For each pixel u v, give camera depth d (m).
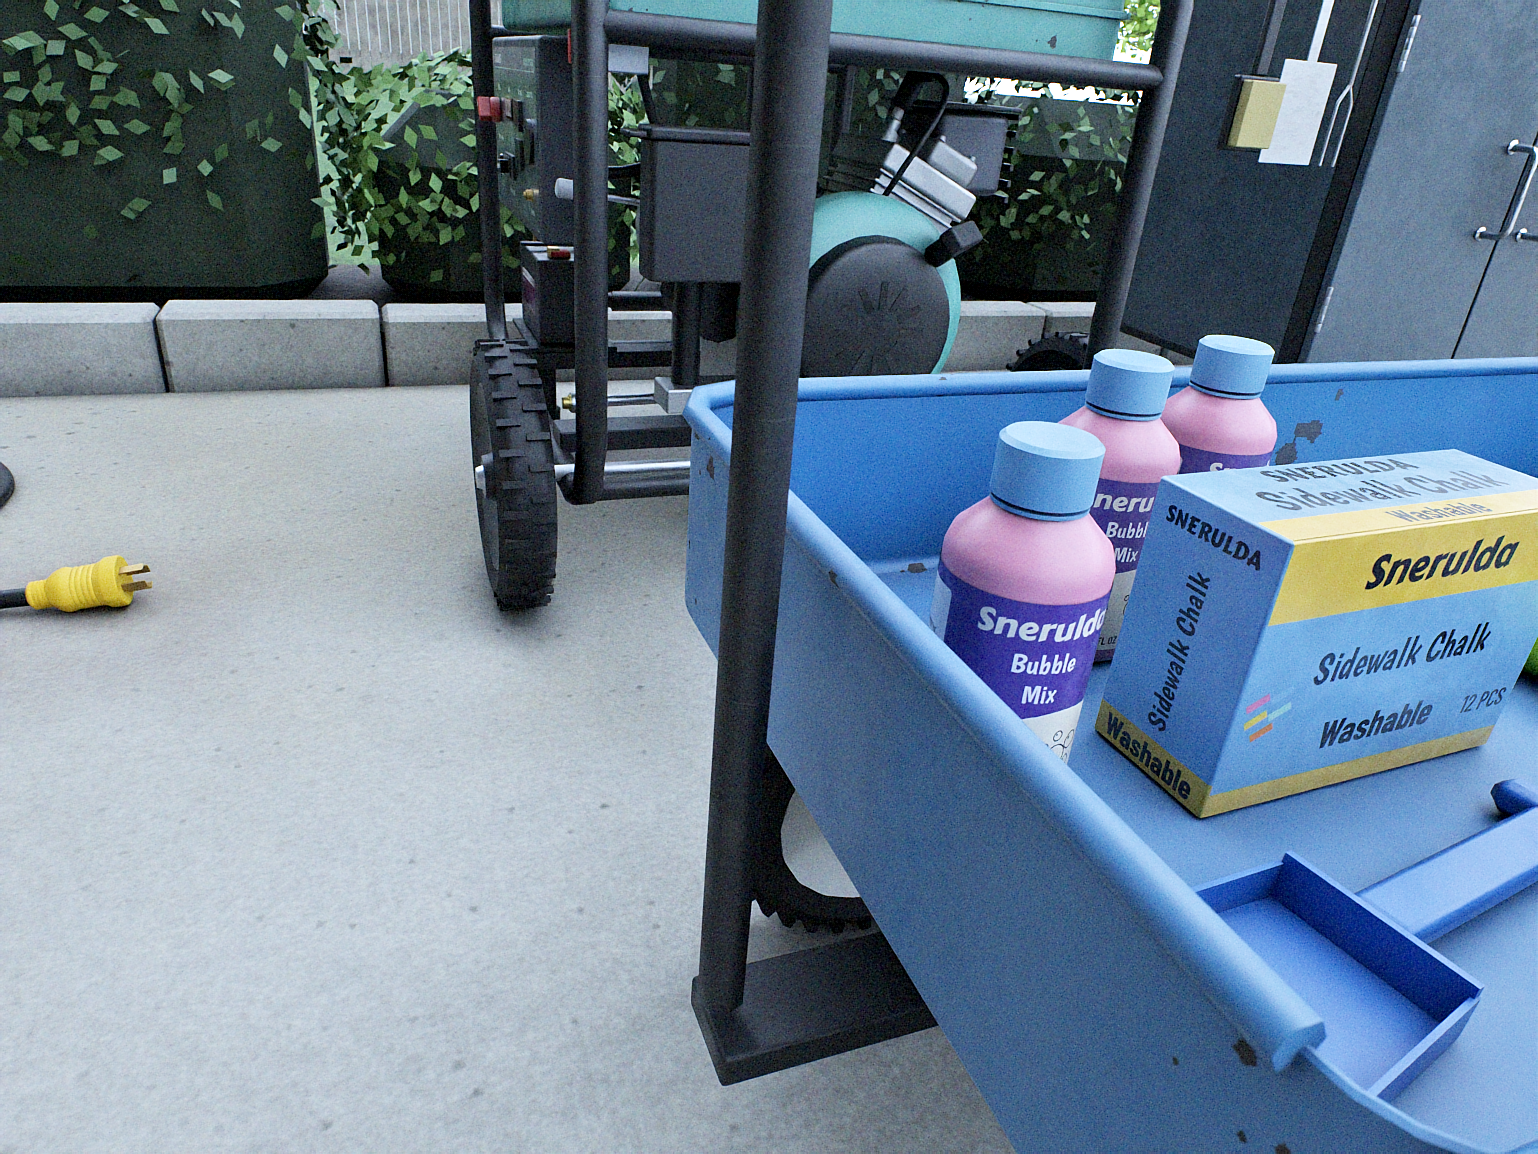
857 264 0.918
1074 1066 0.224
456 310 1.600
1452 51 1.227
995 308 1.929
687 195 0.818
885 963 0.398
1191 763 0.375
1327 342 1.369
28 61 1.417
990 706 0.240
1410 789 0.405
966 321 1.889
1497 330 1.478
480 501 1.016
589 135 0.733
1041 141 2.061
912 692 0.279
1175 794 0.385
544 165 0.932
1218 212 1.486
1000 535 0.324
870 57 0.782
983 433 0.539
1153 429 0.433
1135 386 0.423
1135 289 1.662
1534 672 0.487
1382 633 0.367
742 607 0.285
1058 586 0.317
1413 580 0.359
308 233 1.708
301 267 1.712
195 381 1.476
